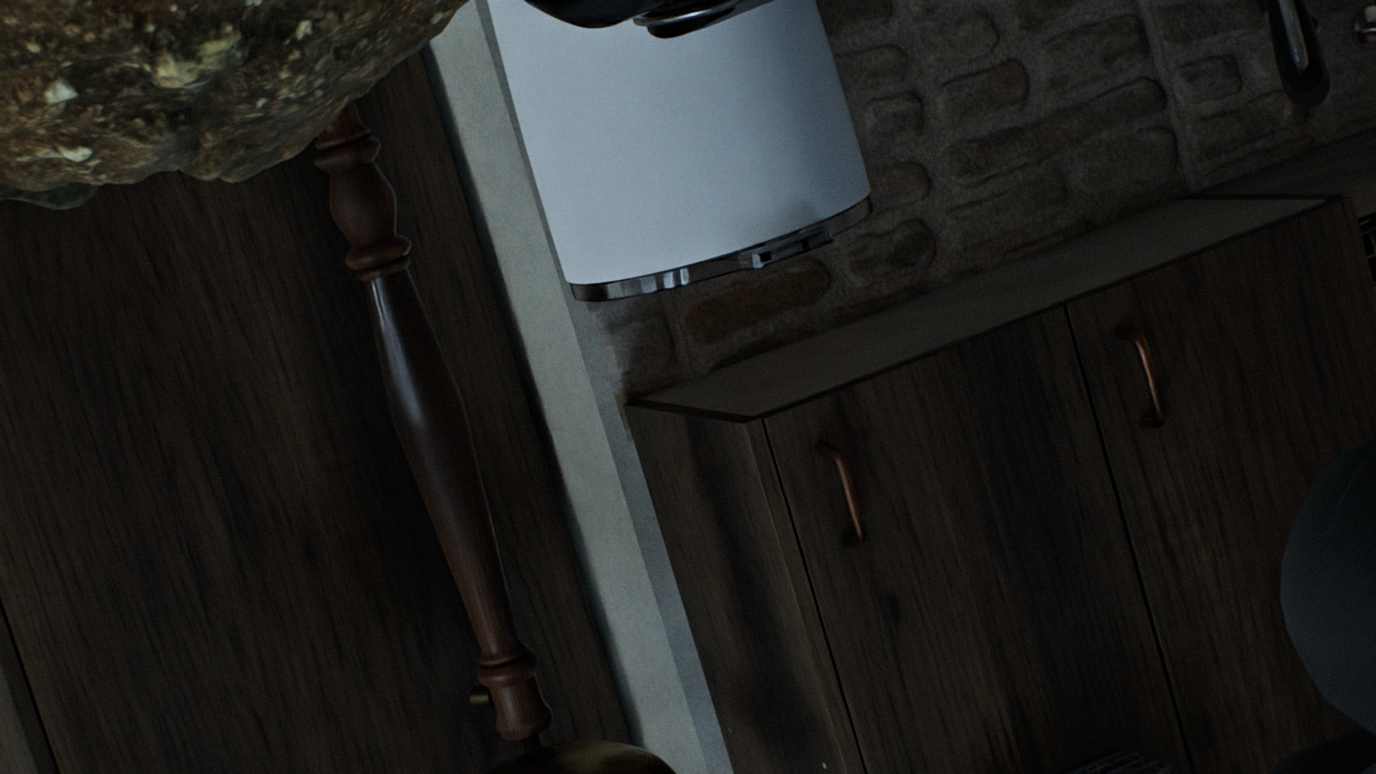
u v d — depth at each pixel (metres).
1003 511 3.057
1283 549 3.174
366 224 2.911
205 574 3.257
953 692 3.047
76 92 0.524
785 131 0.887
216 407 3.252
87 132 0.539
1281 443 3.166
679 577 3.243
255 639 3.280
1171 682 3.135
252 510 3.272
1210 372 3.132
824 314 3.313
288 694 3.296
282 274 3.270
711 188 0.882
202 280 3.240
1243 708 3.166
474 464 2.965
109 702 3.228
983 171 3.366
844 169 0.903
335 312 3.293
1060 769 3.094
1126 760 3.121
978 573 3.050
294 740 3.301
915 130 3.335
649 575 3.263
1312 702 3.195
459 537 2.962
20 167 0.550
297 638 3.296
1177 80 3.450
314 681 3.305
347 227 2.917
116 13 0.510
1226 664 3.157
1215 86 3.463
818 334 3.287
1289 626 0.136
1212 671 3.151
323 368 3.291
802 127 0.891
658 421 3.149
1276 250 3.152
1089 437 3.087
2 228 3.164
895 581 3.018
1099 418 3.090
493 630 2.984
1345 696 0.133
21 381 3.178
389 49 0.567
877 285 3.334
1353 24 3.514
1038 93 3.391
